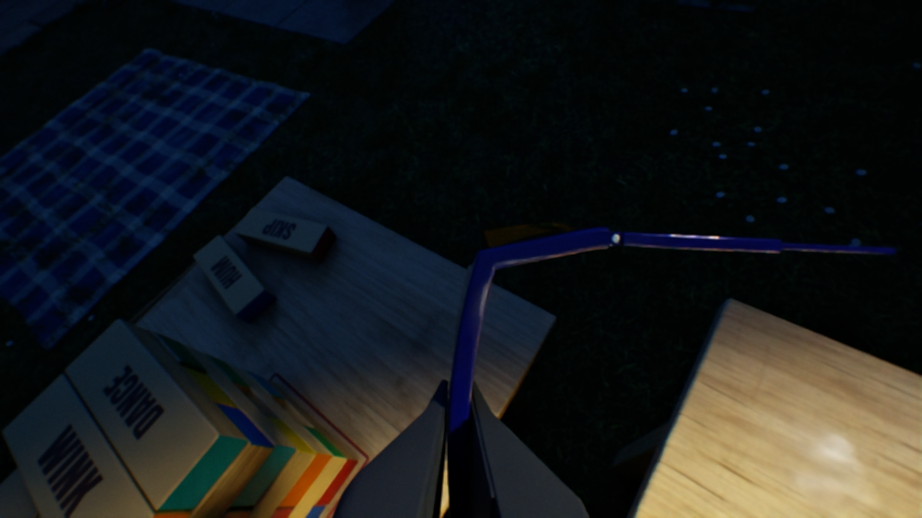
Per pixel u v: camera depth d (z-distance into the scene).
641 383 0.853
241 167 1.546
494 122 1.353
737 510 0.258
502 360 0.521
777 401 0.284
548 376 0.900
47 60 2.554
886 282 0.854
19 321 1.346
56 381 0.340
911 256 0.870
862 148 1.025
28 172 1.867
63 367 1.215
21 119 2.192
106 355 0.343
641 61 1.376
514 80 1.468
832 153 1.038
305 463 0.392
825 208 0.928
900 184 0.940
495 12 1.735
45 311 1.334
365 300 0.614
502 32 1.645
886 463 0.254
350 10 2.030
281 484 0.373
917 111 1.030
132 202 1.553
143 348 0.339
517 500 0.092
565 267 1.033
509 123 1.339
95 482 0.285
